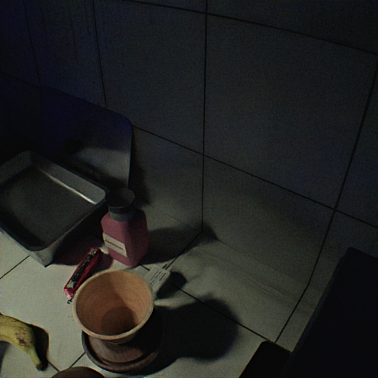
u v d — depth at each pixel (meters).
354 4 0.310
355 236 0.447
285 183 0.469
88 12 0.507
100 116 0.615
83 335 0.437
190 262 0.572
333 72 0.357
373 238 0.432
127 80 0.536
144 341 0.435
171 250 0.590
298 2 0.338
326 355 0.161
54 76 0.643
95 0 0.487
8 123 0.875
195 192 0.582
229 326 0.486
